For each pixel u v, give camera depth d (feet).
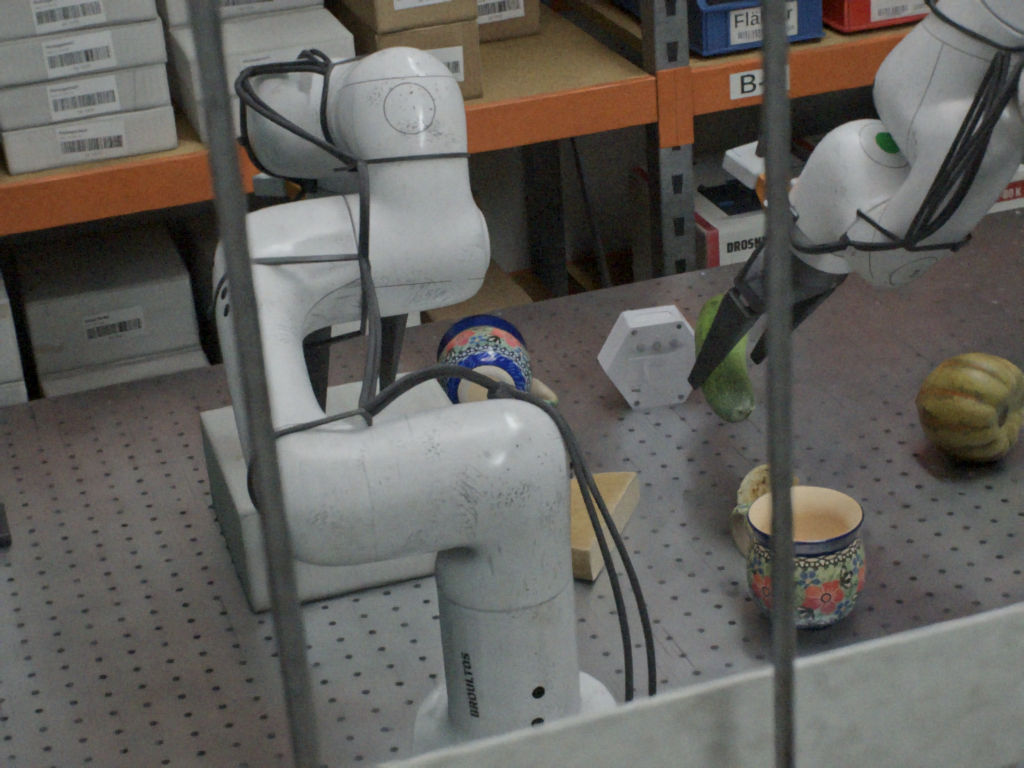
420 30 6.866
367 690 4.780
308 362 5.105
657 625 4.944
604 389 6.175
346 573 5.157
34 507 5.739
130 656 4.987
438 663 4.860
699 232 7.599
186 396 6.345
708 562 5.198
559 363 6.371
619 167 9.039
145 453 6.001
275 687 4.816
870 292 6.705
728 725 1.367
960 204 4.452
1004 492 5.420
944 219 4.479
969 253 6.949
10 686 4.902
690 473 5.644
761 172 5.131
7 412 6.332
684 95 7.153
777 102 1.137
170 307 7.714
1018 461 5.571
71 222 6.634
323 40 6.769
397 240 4.078
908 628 4.852
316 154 4.478
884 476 5.548
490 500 3.636
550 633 3.796
